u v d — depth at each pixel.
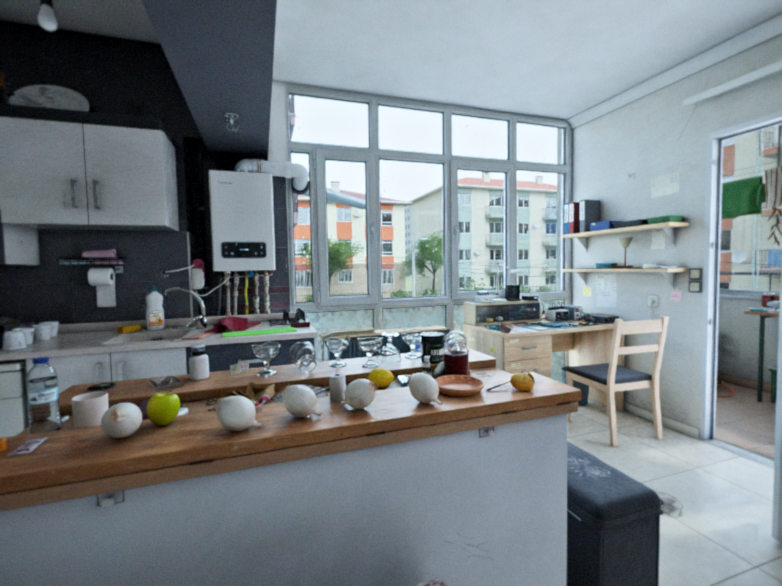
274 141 2.805
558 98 3.164
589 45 2.410
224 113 2.038
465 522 1.122
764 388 3.647
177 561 0.879
